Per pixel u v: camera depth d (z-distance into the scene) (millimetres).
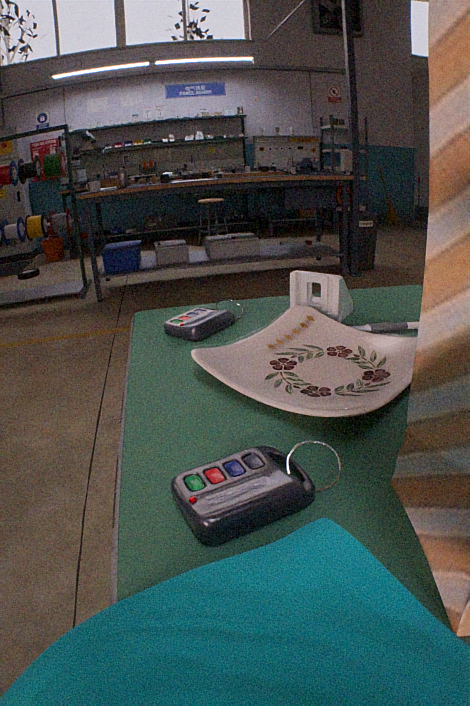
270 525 163
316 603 84
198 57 4293
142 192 3012
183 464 201
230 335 339
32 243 5301
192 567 146
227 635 53
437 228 119
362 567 107
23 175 3089
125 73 4718
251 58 4409
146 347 327
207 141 5140
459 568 123
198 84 5008
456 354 129
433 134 106
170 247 3362
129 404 253
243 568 110
